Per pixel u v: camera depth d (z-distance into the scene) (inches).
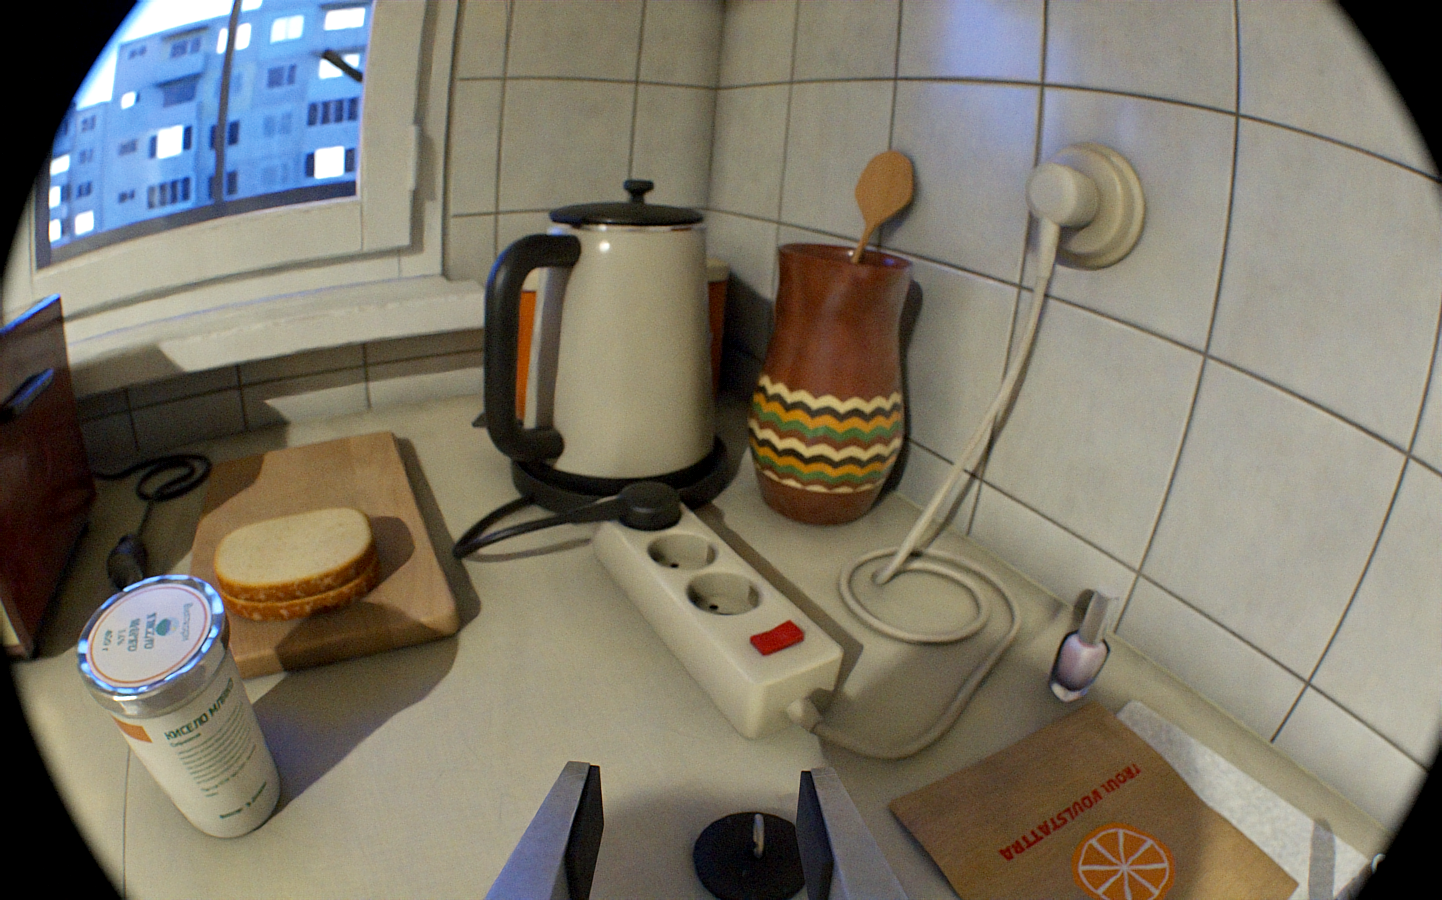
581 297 18.35
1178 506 14.37
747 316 29.72
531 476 20.60
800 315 18.68
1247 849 8.84
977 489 20.28
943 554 19.47
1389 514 9.17
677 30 26.43
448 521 19.29
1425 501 8.26
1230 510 13.05
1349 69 7.53
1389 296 8.50
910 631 16.01
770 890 9.31
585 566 17.98
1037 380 17.72
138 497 17.73
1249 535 12.62
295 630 12.87
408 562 15.97
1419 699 8.05
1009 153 16.81
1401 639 8.75
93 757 8.12
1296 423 11.23
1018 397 18.40
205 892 6.86
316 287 24.91
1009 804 10.76
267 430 23.90
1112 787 10.95
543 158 26.26
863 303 17.89
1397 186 7.55
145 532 15.99
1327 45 7.77
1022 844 10.09
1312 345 10.56
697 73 27.88
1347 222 9.02
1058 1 13.73
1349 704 9.92
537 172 26.40
